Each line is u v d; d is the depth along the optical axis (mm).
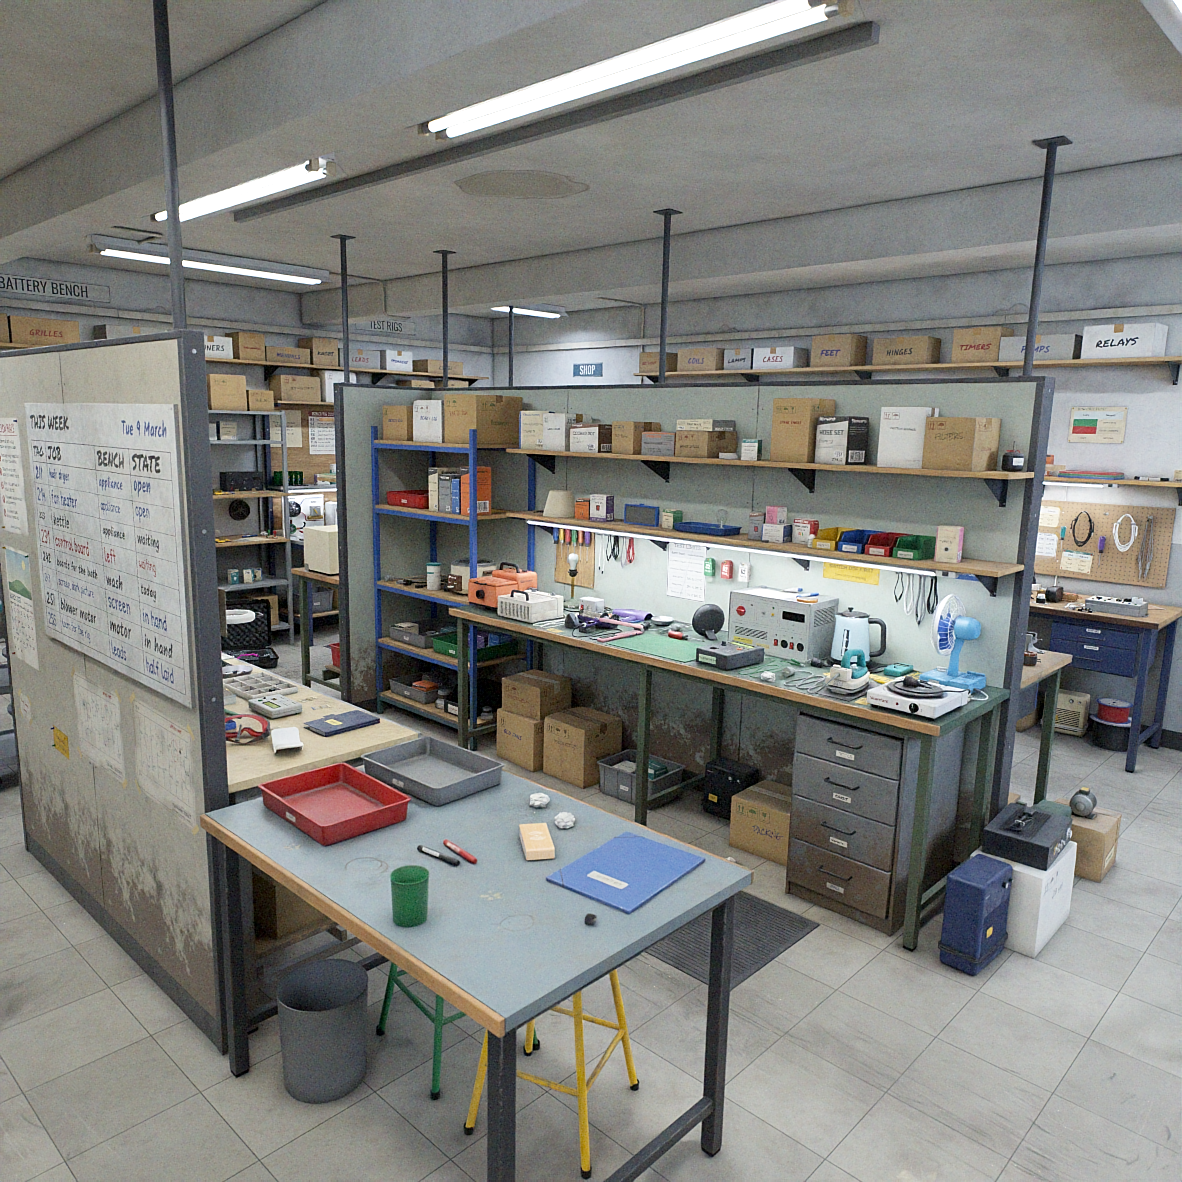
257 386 7372
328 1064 2432
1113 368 5375
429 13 2007
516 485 5271
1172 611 5146
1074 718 5578
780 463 3765
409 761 2827
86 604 2941
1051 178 3229
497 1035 1621
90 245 5318
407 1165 2255
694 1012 2866
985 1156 2326
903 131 3144
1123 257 5269
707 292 6951
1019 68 2586
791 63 2475
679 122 3099
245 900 2643
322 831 2244
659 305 7585
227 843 2319
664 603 4616
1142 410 5300
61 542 3036
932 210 3962
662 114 3024
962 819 3683
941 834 3544
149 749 2745
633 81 2542
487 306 6157
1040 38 2390
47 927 3263
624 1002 2907
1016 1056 2701
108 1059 2603
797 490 4020
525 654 5321
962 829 3688
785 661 3839
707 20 1770
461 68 2037
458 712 4878
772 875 3756
